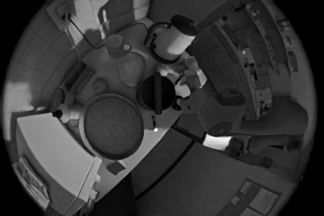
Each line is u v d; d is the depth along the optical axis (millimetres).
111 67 351
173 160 1543
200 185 856
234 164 726
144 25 375
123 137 384
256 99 1057
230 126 179
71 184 111
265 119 164
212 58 1155
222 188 613
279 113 96
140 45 383
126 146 390
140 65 297
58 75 212
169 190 1098
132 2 202
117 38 285
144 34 382
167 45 305
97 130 343
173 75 449
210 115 207
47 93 190
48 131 153
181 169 1310
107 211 404
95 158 311
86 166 227
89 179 189
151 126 429
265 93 757
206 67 1406
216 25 637
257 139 303
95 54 315
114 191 732
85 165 227
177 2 217
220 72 1249
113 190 741
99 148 346
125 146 388
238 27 640
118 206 533
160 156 1452
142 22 369
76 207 82
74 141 268
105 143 358
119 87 371
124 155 367
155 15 358
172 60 416
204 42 1013
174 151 1533
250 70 894
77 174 162
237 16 478
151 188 1350
